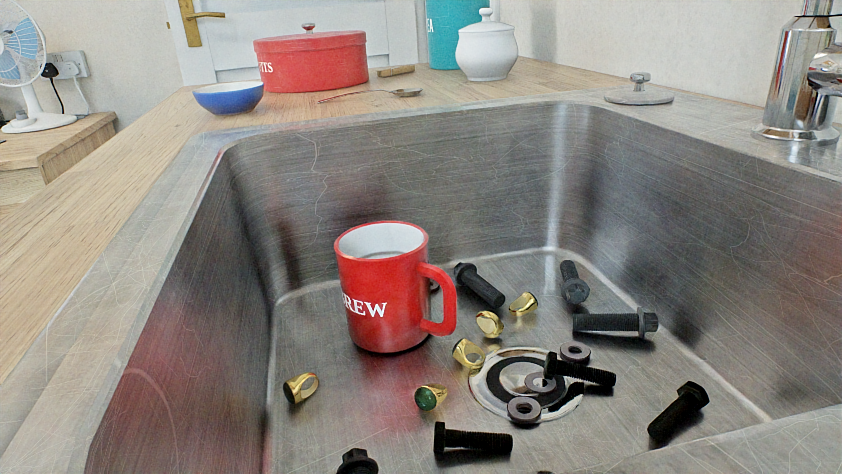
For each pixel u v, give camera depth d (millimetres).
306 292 571
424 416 390
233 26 1708
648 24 643
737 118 442
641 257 490
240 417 330
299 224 553
